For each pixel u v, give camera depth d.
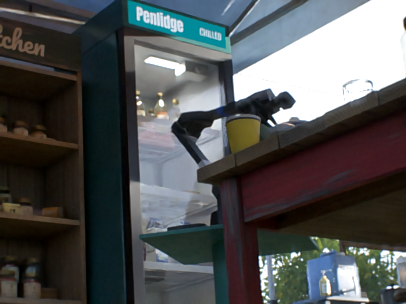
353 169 1.897
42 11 4.445
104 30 3.983
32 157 3.960
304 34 4.581
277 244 2.633
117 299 3.591
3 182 3.974
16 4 4.361
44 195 4.081
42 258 3.986
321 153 1.980
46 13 4.456
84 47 4.108
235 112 2.685
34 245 3.980
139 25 3.918
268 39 4.804
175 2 4.744
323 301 6.001
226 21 4.982
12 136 3.708
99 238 3.767
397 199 2.035
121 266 3.602
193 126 2.794
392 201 2.050
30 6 4.406
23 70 3.846
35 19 4.407
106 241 3.719
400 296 3.270
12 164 4.027
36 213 3.899
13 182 4.005
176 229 2.611
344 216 2.160
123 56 3.820
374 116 1.851
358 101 1.833
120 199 3.679
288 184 2.051
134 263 3.544
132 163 3.677
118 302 3.582
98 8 4.624
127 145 3.694
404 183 1.953
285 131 2.007
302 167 2.022
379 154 1.845
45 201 4.065
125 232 3.614
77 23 4.557
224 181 2.210
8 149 3.837
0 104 4.077
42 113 4.201
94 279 3.752
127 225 3.609
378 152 1.848
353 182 1.892
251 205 2.144
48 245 3.984
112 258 3.664
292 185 2.040
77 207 3.825
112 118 3.821
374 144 1.860
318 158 1.986
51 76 3.926
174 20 4.055
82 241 3.767
